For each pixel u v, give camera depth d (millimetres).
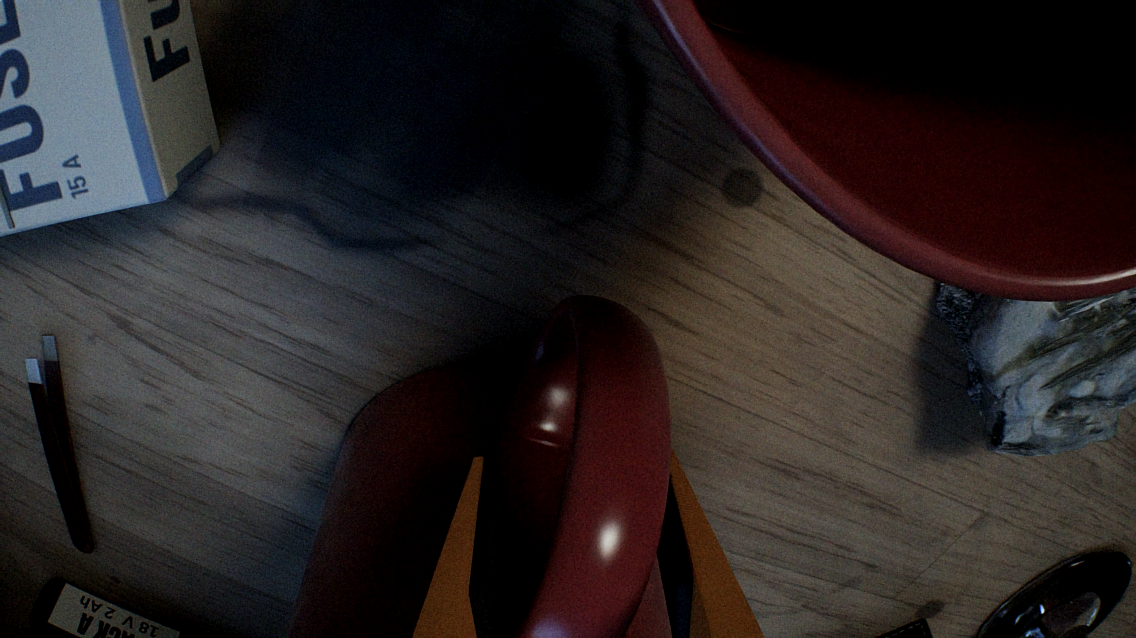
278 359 173
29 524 211
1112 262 53
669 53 138
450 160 149
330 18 132
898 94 97
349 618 116
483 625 94
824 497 200
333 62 137
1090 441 153
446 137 146
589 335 117
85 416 184
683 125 146
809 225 157
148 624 228
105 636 214
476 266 161
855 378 178
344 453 170
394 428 159
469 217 155
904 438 189
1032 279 53
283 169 149
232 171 148
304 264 160
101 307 165
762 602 224
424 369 175
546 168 150
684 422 184
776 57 116
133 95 110
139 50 109
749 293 165
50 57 105
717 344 172
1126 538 225
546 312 167
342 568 128
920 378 179
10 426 187
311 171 149
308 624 121
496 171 150
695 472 193
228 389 178
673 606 97
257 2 129
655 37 136
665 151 148
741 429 186
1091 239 57
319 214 154
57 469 186
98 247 156
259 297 164
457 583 91
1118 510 215
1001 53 93
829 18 130
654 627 132
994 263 53
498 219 156
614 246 159
